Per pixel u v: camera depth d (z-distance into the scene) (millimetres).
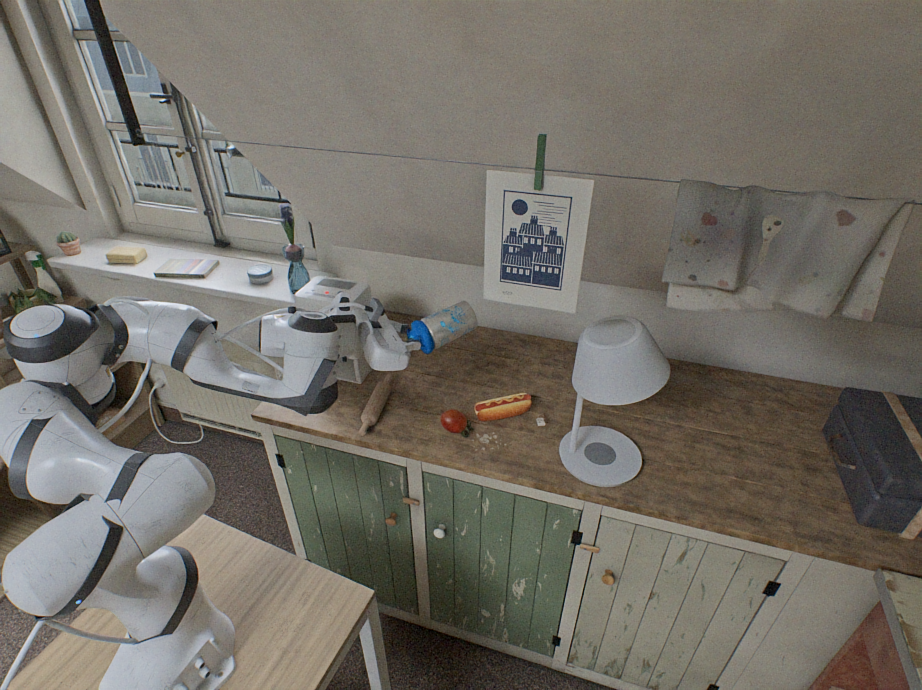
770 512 1145
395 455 1346
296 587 1012
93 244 2018
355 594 1000
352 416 1395
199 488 756
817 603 1181
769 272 719
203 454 2433
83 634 719
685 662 1447
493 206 789
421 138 1043
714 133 843
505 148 1011
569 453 1265
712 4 634
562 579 1413
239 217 1895
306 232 1831
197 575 815
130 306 915
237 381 955
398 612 1789
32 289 2139
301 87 974
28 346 785
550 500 1262
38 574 629
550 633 1573
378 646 1093
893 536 1096
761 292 732
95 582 665
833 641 1231
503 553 1430
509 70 813
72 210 2046
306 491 1558
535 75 811
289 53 891
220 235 1943
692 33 678
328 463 1454
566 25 710
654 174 982
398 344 1098
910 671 876
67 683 875
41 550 640
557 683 1646
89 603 680
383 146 1103
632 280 1474
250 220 1878
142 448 2464
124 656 813
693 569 1240
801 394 1466
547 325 1679
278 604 985
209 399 2225
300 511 1628
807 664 1302
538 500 1276
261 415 1399
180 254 1945
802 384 1502
